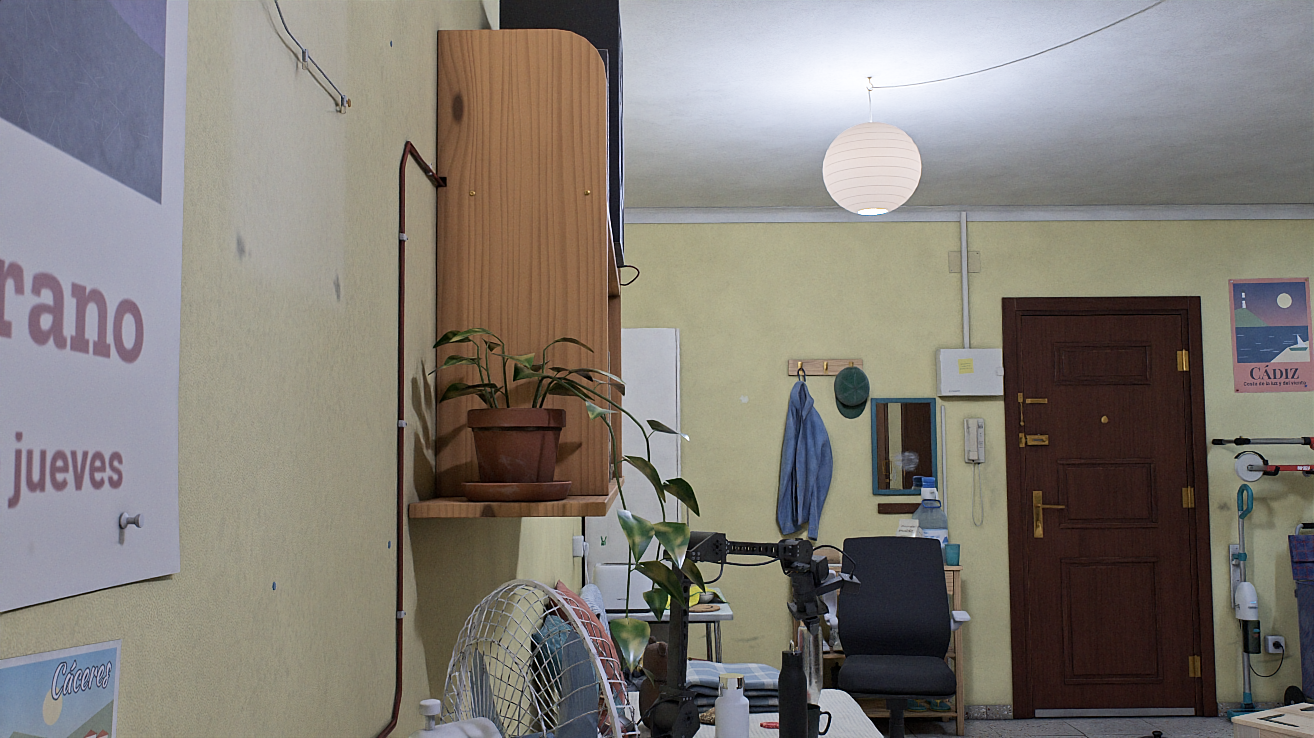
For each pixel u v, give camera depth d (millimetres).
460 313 1558
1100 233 5826
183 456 700
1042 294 5802
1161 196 5586
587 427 1550
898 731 4756
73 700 562
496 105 1577
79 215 571
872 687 4542
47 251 540
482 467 1404
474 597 1894
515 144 1574
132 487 627
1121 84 3849
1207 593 5701
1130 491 5737
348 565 1088
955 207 5770
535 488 1369
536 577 2985
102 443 593
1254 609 5566
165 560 665
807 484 5600
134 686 630
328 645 1018
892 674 4539
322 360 1006
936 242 5814
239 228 801
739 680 2436
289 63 918
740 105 4048
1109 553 5723
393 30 1305
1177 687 5684
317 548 986
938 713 5347
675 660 2571
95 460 585
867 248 5808
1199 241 5829
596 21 2020
